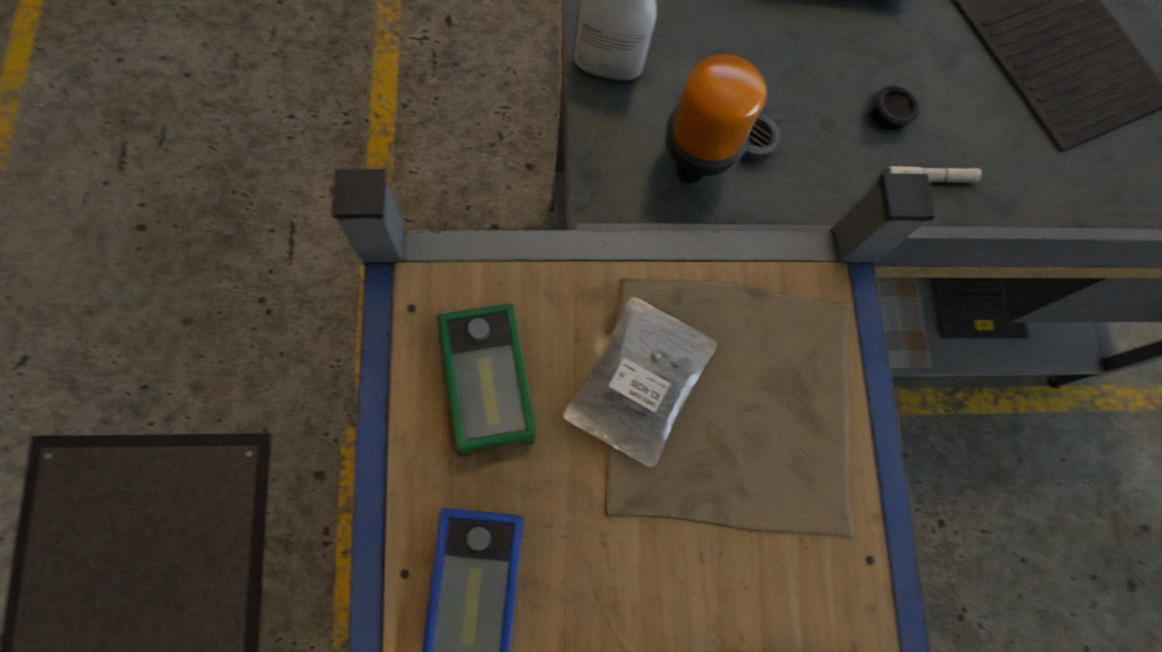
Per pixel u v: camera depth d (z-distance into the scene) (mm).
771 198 850
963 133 889
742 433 525
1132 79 919
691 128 721
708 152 741
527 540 499
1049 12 937
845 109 889
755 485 516
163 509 1565
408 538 495
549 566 495
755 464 520
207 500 1575
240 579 1535
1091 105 901
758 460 521
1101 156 892
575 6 910
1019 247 786
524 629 483
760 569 501
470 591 456
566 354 536
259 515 1573
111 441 1599
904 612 499
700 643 486
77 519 1550
